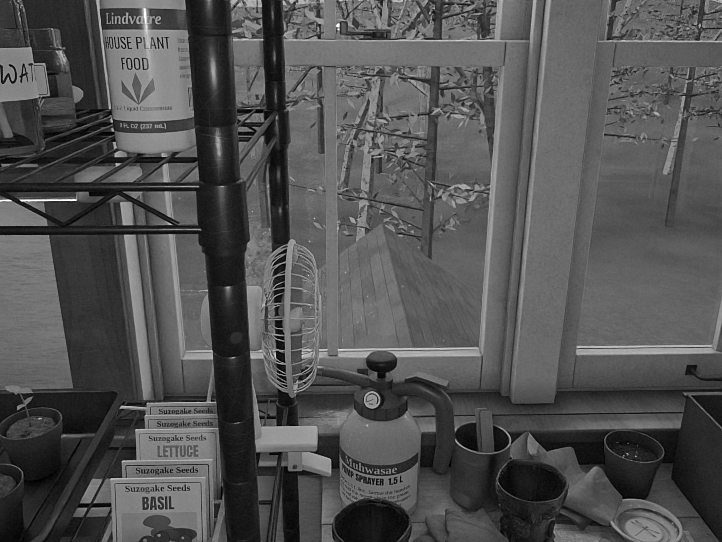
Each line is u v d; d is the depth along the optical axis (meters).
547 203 0.987
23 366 1.018
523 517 0.856
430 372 1.127
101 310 0.971
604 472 1.052
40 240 0.952
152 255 1.042
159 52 0.470
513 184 1.022
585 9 0.898
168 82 0.479
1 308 0.985
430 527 0.897
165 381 1.117
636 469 0.955
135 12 0.457
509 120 0.989
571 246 1.011
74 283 0.956
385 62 0.956
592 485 0.941
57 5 0.832
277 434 0.830
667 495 1.000
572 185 0.979
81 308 0.969
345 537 0.824
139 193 0.623
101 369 1.003
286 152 0.814
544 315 1.048
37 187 0.397
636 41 0.957
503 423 1.046
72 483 0.669
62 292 0.960
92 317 0.975
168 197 1.027
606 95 0.981
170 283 1.059
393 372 1.125
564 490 0.857
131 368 1.007
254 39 0.990
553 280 1.029
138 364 1.022
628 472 0.964
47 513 0.712
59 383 1.029
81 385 1.011
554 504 0.844
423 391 0.887
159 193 1.010
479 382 1.137
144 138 0.486
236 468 0.465
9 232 0.406
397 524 0.830
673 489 1.013
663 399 1.117
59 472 0.776
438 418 0.893
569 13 0.899
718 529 0.908
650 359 1.131
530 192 0.991
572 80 0.928
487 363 1.125
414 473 0.925
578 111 0.943
